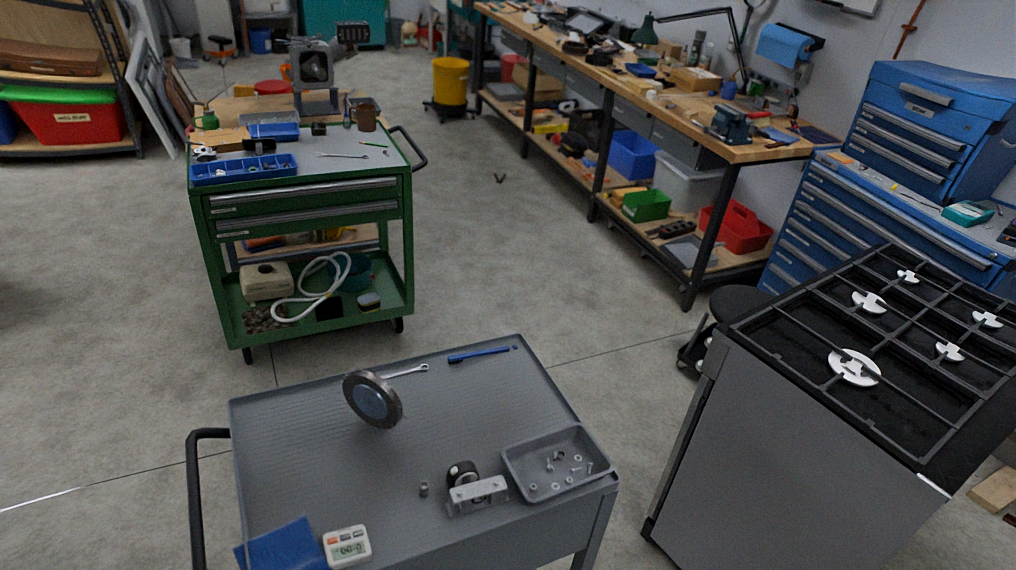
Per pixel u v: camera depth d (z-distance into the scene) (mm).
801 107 2976
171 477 1965
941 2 2290
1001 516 2167
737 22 3235
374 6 6087
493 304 2931
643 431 2351
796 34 2787
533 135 4238
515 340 1408
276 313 2440
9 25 3599
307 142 2254
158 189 3548
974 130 1967
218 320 2639
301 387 1219
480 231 3502
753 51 3180
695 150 2703
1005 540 2087
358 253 2822
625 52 3692
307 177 2009
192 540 924
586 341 2768
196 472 1030
